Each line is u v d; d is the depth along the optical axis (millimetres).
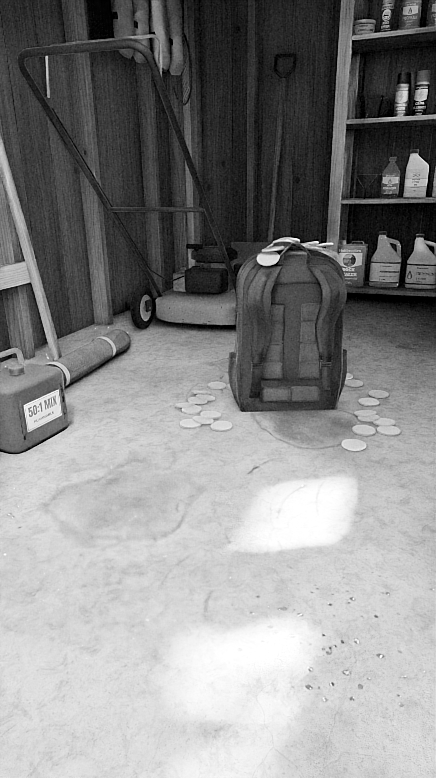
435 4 2521
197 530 1084
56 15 2224
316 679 758
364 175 2847
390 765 649
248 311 1482
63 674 772
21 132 2107
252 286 1449
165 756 661
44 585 943
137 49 1421
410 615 867
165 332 2545
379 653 799
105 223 2708
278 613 873
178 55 2822
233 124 3293
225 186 3435
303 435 1485
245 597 908
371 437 1468
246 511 1144
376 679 758
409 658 790
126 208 2049
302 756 659
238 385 1614
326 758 657
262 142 3274
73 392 1819
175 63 2813
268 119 3214
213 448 1419
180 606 891
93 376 1969
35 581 953
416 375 1932
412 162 2779
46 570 979
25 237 1854
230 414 1627
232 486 1239
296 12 2985
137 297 2505
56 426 1501
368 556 1003
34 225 2230
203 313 2459
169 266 3431
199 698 733
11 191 1811
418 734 684
